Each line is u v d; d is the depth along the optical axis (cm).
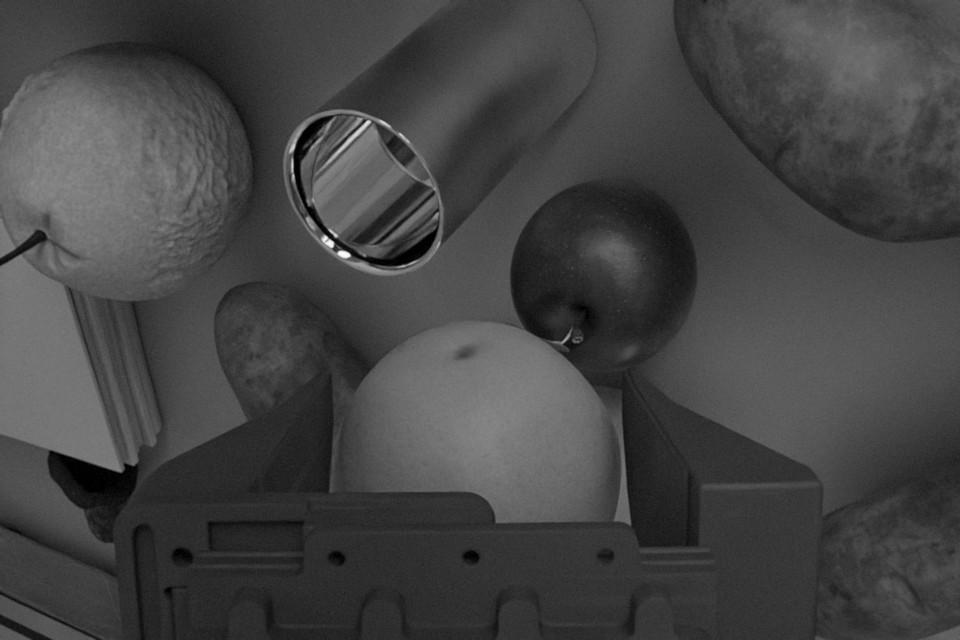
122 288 45.3
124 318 56.8
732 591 21.4
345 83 45.5
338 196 36.2
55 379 56.9
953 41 32.5
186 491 21.1
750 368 44.2
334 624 19.7
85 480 64.4
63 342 55.1
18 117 43.8
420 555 19.4
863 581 39.8
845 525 40.9
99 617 67.3
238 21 46.1
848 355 42.1
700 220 41.9
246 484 21.4
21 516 73.1
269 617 19.4
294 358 47.8
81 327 54.8
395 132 32.1
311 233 35.4
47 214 42.8
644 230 38.7
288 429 24.5
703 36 33.7
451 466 26.1
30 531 73.5
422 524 19.6
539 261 39.2
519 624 19.0
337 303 51.6
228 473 22.0
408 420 26.6
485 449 26.1
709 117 39.7
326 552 19.4
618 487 28.4
